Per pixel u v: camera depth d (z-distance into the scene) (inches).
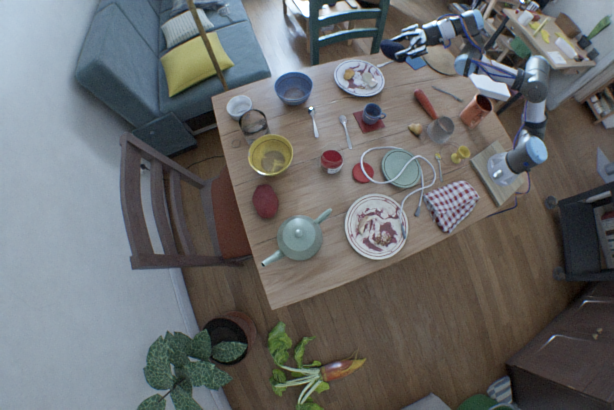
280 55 72.07
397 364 48.76
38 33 19.83
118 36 34.64
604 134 69.26
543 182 61.19
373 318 51.91
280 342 47.60
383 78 32.72
